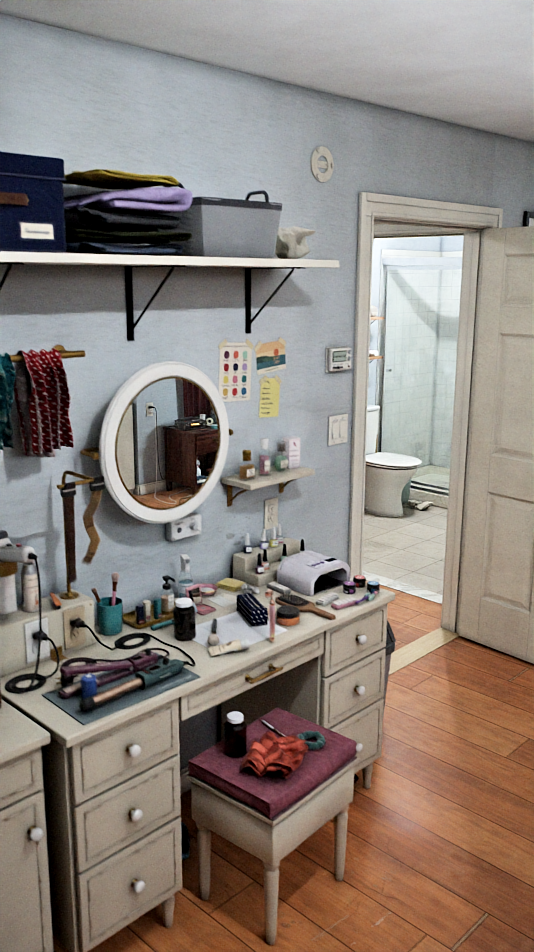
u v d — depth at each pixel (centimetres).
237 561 293.0
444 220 355.4
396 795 297.7
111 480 239.3
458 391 409.3
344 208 310.3
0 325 219.9
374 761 318.5
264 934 234.7
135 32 221.9
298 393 309.0
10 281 219.9
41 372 214.7
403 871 259.8
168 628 253.7
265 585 289.4
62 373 219.9
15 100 212.8
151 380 243.7
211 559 290.7
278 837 222.3
